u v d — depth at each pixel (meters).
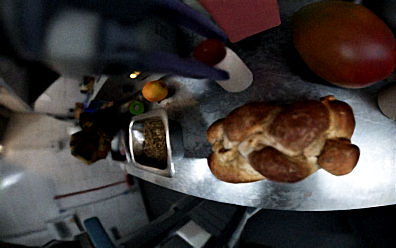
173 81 0.298
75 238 0.159
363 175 0.080
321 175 0.119
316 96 0.130
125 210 1.608
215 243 0.393
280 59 0.157
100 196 1.389
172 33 0.264
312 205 0.117
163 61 0.068
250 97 0.189
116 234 1.263
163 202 1.711
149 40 0.195
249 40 0.177
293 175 0.096
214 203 0.803
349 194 0.087
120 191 1.682
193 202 0.662
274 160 0.105
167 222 0.464
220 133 0.175
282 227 0.722
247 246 0.861
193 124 0.256
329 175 0.112
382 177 0.061
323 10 0.052
